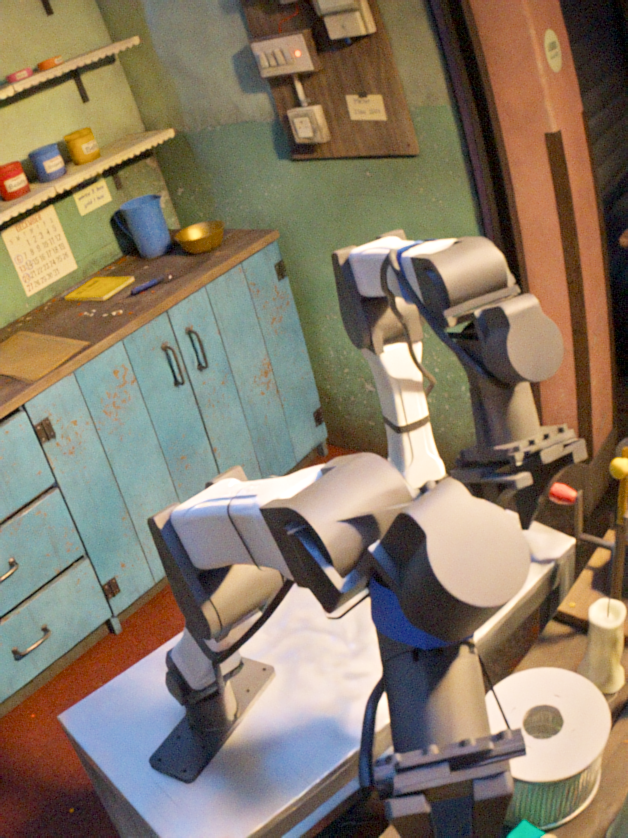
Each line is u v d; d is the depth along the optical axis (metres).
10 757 2.116
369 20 1.631
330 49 1.796
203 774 0.948
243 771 0.926
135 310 2.160
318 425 2.580
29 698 2.283
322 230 2.212
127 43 2.189
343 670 0.988
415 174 1.832
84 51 2.388
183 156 2.503
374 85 1.759
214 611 0.680
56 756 2.057
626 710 0.746
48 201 2.450
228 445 2.388
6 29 2.245
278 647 1.071
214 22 2.053
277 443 2.497
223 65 2.131
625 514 0.759
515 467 0.719
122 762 1.017
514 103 1.480
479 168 1.662
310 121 1.951
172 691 0.964
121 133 2.524
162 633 2.291
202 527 0.638
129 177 2.577
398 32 1.617
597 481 1.878
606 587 0.872
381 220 2.012
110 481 2.194
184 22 2.139
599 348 1.733
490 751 0.349
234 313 2.287
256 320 2.337
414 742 0.389
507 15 1.359
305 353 2.477
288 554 0.477
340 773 0.886
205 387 2.291
